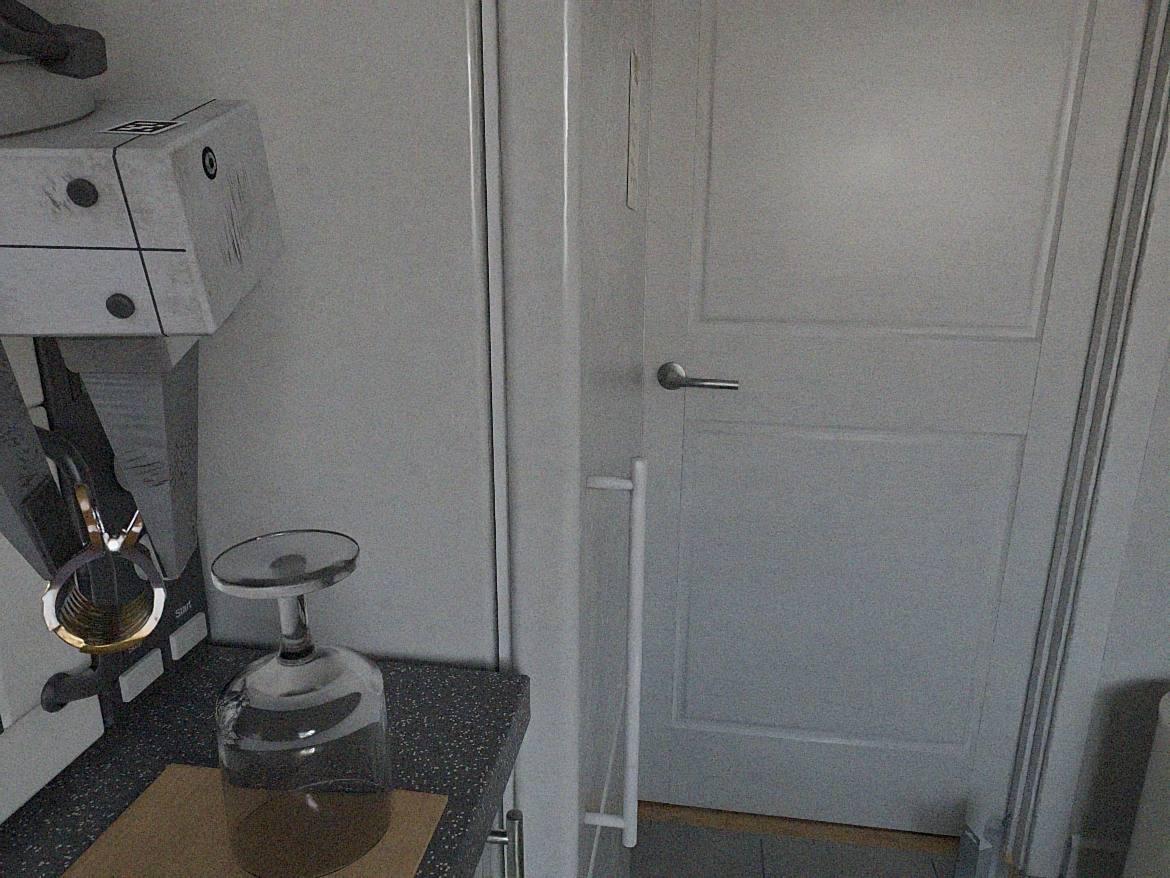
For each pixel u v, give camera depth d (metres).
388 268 0.521
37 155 0.173
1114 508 1.314
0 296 0.190
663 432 1.473
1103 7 1.194
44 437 0.386
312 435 0.561
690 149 1.335
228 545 0.596
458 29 0.475
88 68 0.182
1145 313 1.229
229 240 0.206
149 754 0.477
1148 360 1.246
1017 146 1.262
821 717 1.581
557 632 0.574
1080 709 1.416
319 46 0.490
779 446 1.448
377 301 0.528
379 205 0.510
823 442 1.434
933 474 1.420
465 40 0.476
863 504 1.453
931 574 1.469
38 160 0.174
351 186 0.510
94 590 0.404
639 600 0.602
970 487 1.416
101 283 0.189
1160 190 1.181
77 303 0.192
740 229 1.358
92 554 0.249
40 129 0.187
